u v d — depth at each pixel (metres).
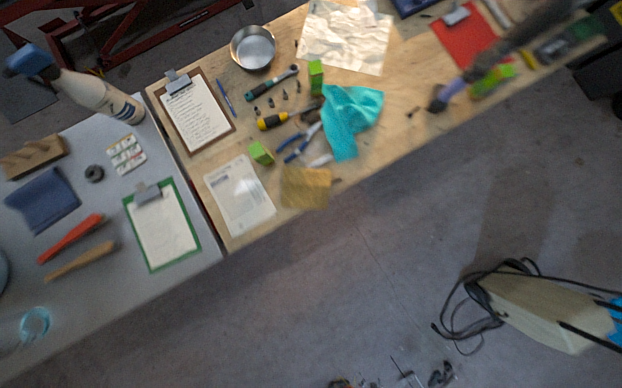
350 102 0.625
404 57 0.647
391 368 1.378
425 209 1.461
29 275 0.599
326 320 1.405
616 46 1.535
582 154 1.487
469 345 1.387
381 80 0.641
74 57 1.568
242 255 1.443
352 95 0.636
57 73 0.432
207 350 1.393
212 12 1.554
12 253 0.604
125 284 0.596
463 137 1.502
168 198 0.612
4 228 0.610
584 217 1.451
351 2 0.663
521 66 0.642
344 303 1.413
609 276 1.418
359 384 1.371
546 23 0.318
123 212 0.612
